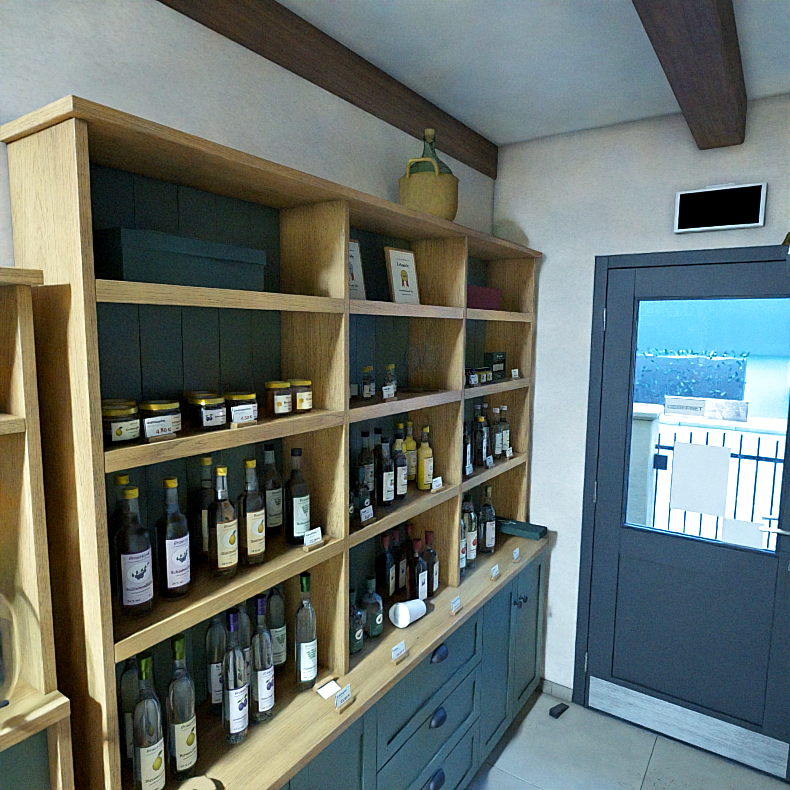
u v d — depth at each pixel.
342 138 1.814
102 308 1.203
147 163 1.163
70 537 1.041
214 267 1.180
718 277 2.255
